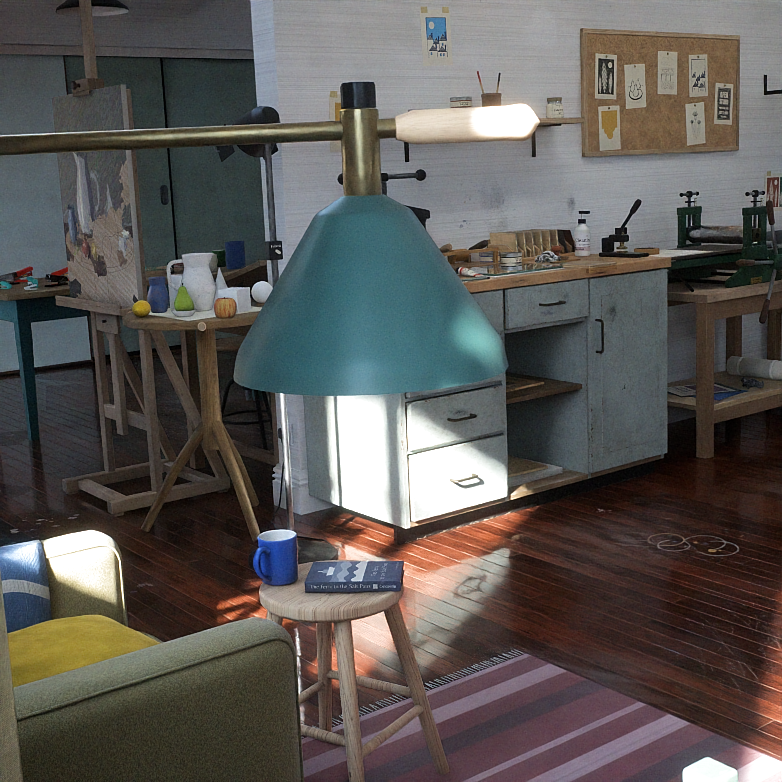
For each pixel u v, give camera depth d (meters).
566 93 5.066
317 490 4.419
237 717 1.744
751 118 5.848
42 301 5.901
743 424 5.620
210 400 4.242
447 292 0.712
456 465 4.083
